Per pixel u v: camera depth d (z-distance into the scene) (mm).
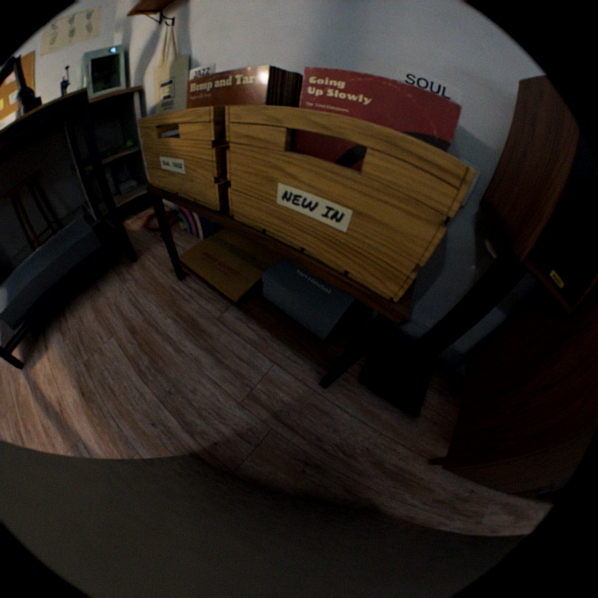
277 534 165
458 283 496
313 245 324
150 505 126
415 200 184
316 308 551
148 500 134
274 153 257
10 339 424
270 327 632
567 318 124
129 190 1225
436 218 179
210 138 300
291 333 623
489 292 303
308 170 246
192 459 432
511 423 188
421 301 629
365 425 548
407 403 568
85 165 853
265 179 297
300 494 415
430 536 124
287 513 267
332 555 115
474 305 345
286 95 359
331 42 266
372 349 726
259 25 284
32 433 336
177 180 439
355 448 502
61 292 633
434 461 415
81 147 932
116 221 751
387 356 684
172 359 657
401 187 186
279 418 564
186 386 604
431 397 593
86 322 703
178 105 657
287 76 315
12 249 784
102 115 895
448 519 255
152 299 811
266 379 642
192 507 170
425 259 216
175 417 536
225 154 337
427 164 151
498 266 283
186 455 442
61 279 656
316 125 196
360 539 164
